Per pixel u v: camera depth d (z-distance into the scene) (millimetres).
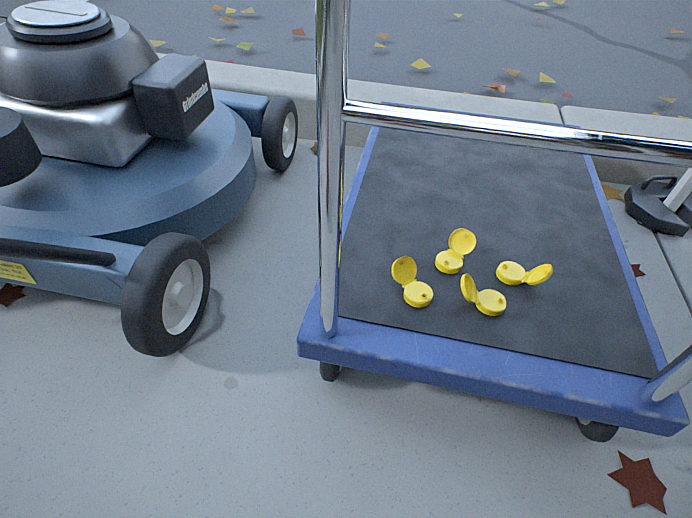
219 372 701
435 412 667
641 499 591
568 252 690
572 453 633
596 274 657
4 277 685
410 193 787
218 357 720
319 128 344
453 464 614
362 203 760
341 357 561
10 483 578
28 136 657
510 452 629
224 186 794
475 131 320
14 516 552
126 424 636
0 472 587
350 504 572
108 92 693
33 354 713
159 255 608
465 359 544
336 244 436
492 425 657
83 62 665
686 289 876
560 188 817
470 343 562
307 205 1022
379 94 1170
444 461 616
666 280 892
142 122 766
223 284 835
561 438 648
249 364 713
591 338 572
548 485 600
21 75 657
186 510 561
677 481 613
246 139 897
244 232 945
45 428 629
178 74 728
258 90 1172
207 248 904
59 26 667
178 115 735
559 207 774
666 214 991
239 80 1195
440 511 571
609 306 613
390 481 594
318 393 681
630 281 654
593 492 597
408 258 618
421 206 761
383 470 604
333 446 624
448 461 616
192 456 608
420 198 778
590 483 605
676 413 506
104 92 690
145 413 649
